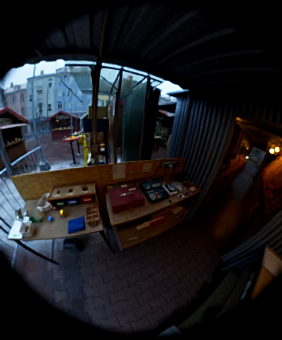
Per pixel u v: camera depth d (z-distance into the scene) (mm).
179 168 1534
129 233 962
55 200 636
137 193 871
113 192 832
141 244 1182
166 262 950
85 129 739
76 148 4788
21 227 283
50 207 586
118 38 288
